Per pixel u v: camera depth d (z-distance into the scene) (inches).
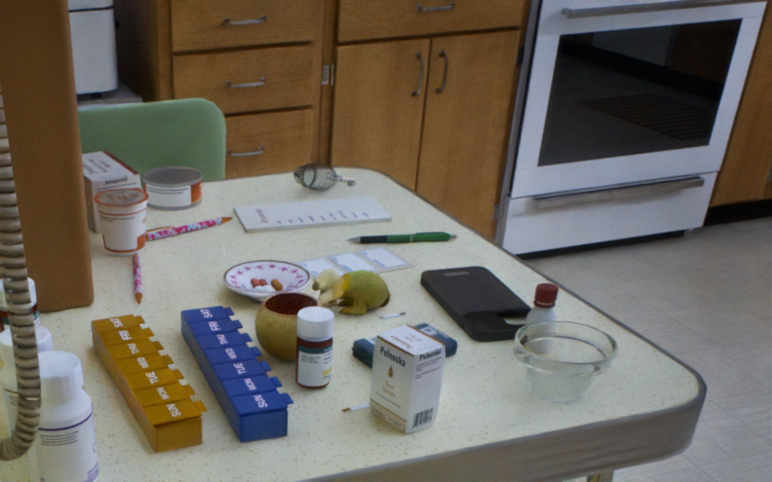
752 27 111.77
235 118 100.99
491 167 112.85
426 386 32.81
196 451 33.07
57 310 42.95
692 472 83.13
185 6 93.64
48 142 38.87
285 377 37.28
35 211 40.20
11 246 15.83
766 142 122.33
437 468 32.57
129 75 109.45
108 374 37.85
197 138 64.50
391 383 33.19
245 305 42.89
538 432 33.53
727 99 116.05
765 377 96.55
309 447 33.10
